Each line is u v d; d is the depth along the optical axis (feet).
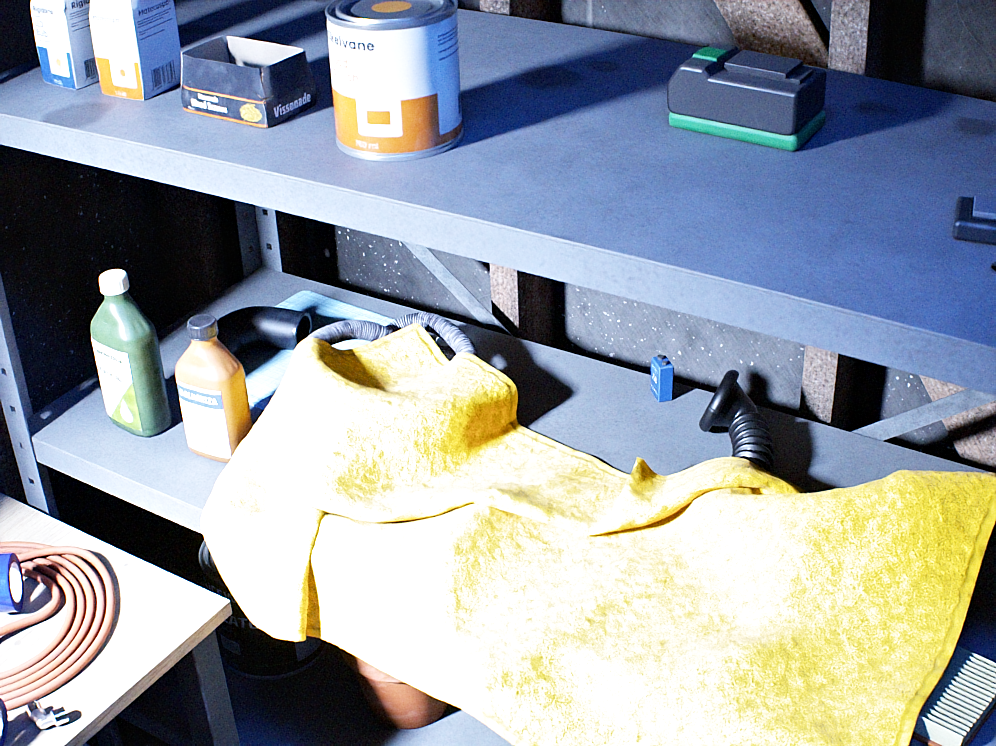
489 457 4.729
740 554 4.129
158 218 6.163
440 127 3.652
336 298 5.778
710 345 5.476
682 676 3.766
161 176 3.865
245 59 4.123
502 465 4.692
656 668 3.811
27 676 4.257
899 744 3.490
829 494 4.000
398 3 3.624
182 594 4.636
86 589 4.618
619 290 3.196
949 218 3.275
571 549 4.294
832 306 2.912
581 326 5.789
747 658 3.756
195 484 4.665
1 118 4.152
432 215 3.392
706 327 5.445
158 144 3.832
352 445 4.491
